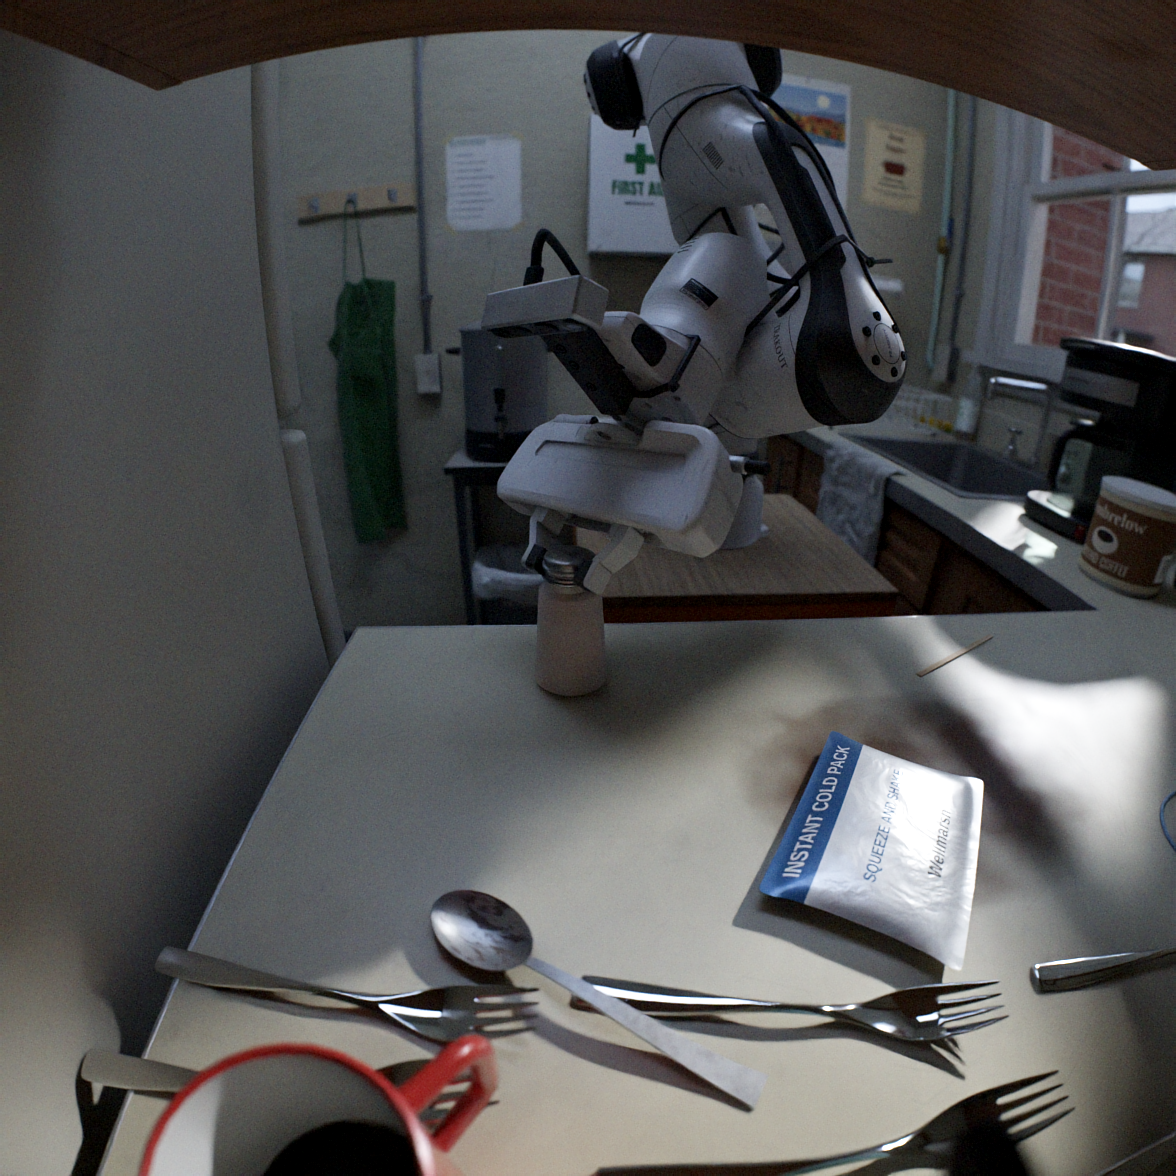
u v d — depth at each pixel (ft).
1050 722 1.275
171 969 0.705
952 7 0.420
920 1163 0.489
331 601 1.765
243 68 0.928
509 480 1.489
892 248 5.020
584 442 1.384
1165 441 2.252
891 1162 0.499
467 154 4.522
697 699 1.416
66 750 0.661
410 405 5.615
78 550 0.707
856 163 4.623
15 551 0.581
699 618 2.378
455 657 1.576
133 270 0.761
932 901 0.810
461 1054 0.466
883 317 1.191
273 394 1.341
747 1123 0.575
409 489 6.026
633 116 1.618
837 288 1.168
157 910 0.811
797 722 1.329
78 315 0.654
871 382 1.189
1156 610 1.831
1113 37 0.354
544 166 4.623
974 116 4.035
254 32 0.501
